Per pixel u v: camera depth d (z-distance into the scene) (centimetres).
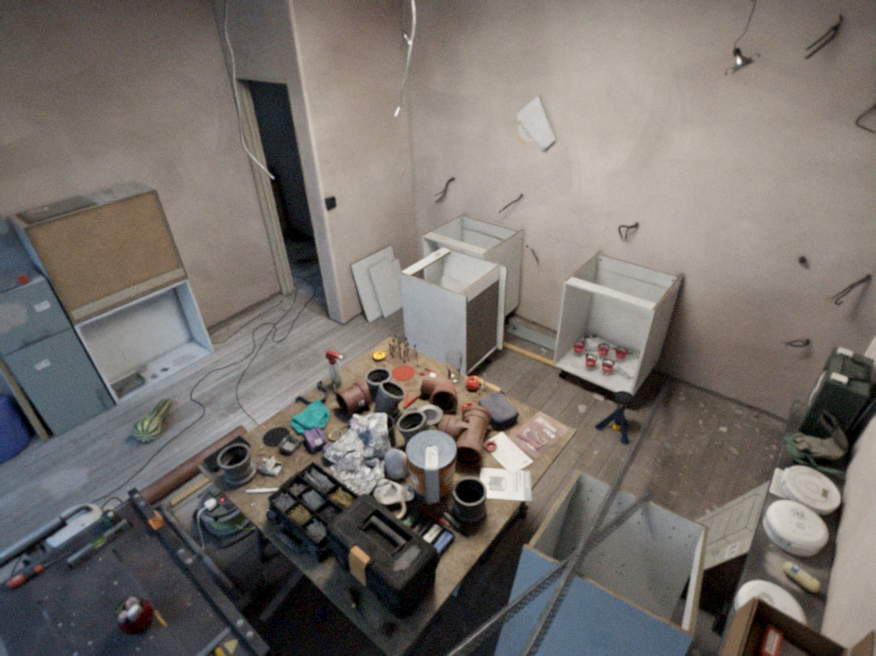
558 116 327.3
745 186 275.5
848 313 270.8
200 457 300.1
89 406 340.0
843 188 246.8
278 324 439.8
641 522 202.9
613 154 315.6
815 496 136.7
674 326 343.6
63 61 290.7
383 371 245.7
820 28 224.3
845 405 148.7
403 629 154.7
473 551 176.4
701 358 341.4
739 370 327.5
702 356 340.3
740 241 290.6
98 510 227.1
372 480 198.4
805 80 236.8
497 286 345.2
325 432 226.7
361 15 338.4
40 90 287.0
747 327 311.1
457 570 170.6
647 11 266.4
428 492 183.2
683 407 340.1
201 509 263.1
